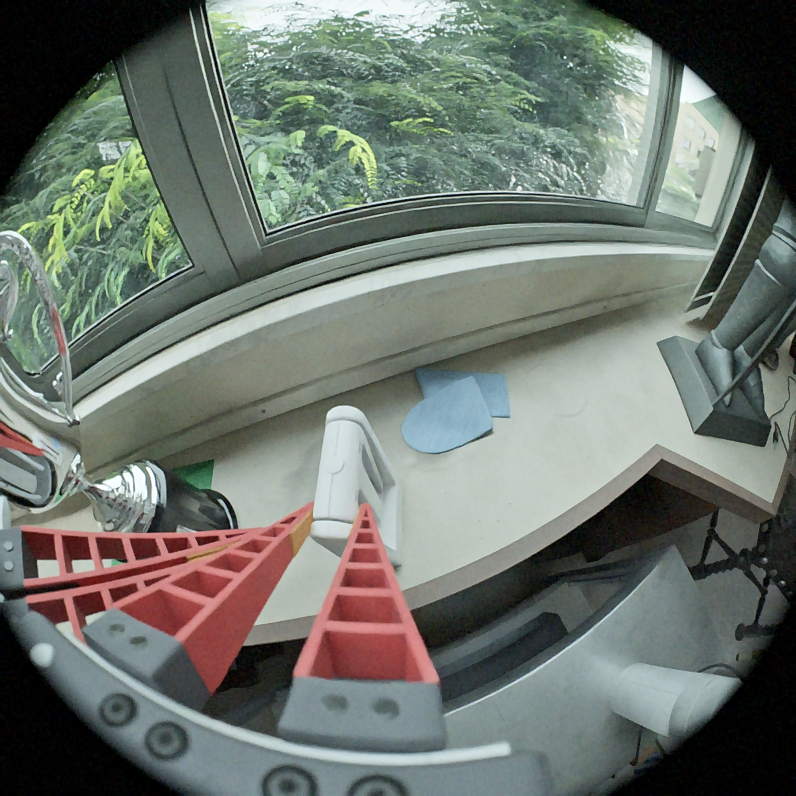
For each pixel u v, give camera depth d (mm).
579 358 373
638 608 260
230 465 319
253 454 326
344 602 65
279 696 498
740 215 191
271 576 83
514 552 232
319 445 327
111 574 56
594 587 715
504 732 192
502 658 481
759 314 157
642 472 254
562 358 375
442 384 354
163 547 82
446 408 325
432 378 357
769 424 195
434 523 261
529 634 508
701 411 258
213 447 337
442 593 218
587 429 301
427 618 756
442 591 219
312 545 256
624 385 334
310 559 247
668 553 296
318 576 236
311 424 346
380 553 90
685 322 419
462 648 580
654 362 355
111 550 68
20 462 60
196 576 64
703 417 252
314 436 335
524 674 250
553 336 406
